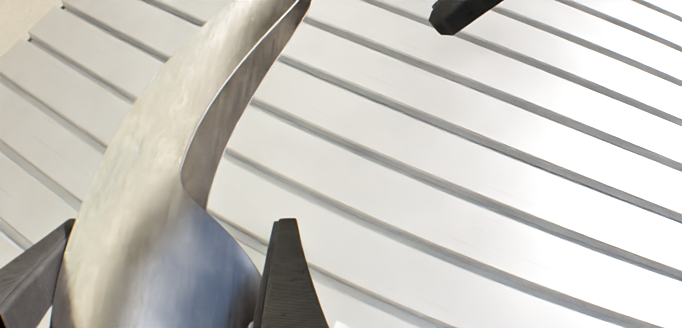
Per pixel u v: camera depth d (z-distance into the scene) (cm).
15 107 33.3
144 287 7.2
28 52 36.7
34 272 6.0
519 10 52.0
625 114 46.7
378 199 37.1
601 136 45.4
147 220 7.9
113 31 41.2
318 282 32.5
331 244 34.3
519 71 47.1
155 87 9.9
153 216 8.1
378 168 38.6
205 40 11.2
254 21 12.2
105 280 6.9
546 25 51.6
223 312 7.9
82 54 38.1
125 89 37.3
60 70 36.6
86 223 7.4
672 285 37.4
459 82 46.2
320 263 33.3
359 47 45.1
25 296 5.6
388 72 44.1
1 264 26.1
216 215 33.6
